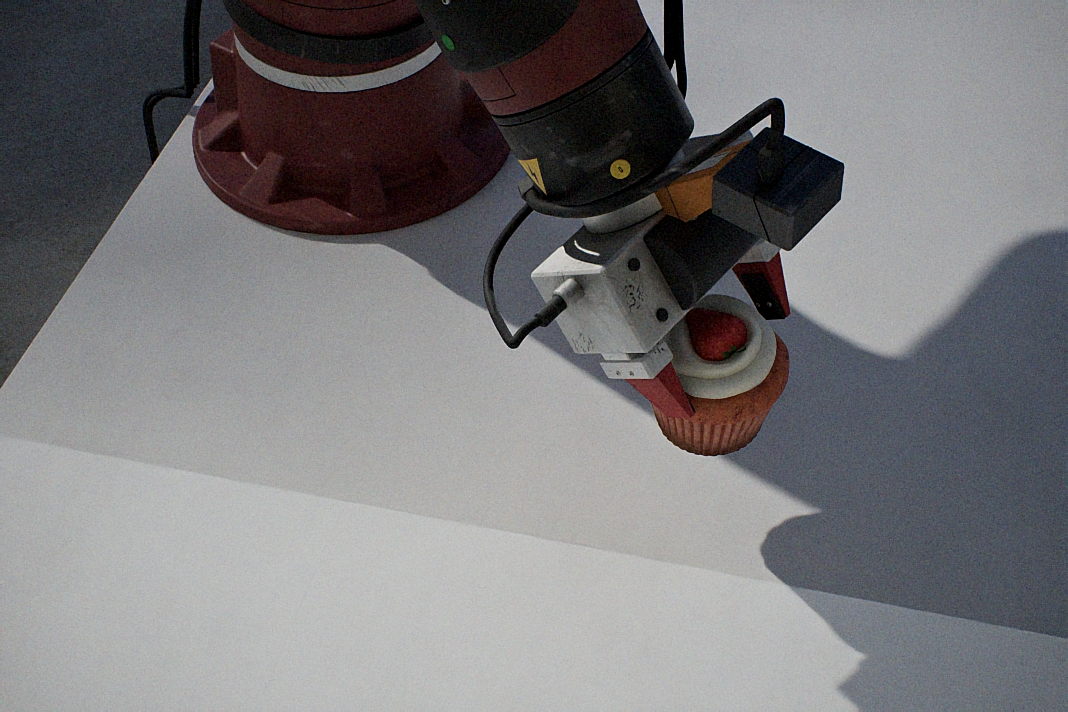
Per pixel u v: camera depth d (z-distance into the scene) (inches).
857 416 41.01
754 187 31.82
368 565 38.18
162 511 39.36
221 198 46.81
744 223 32.27
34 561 38.43
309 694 35.87
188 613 37.36
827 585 37.58
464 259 45.10
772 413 41.12
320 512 39.26
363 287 44.43
